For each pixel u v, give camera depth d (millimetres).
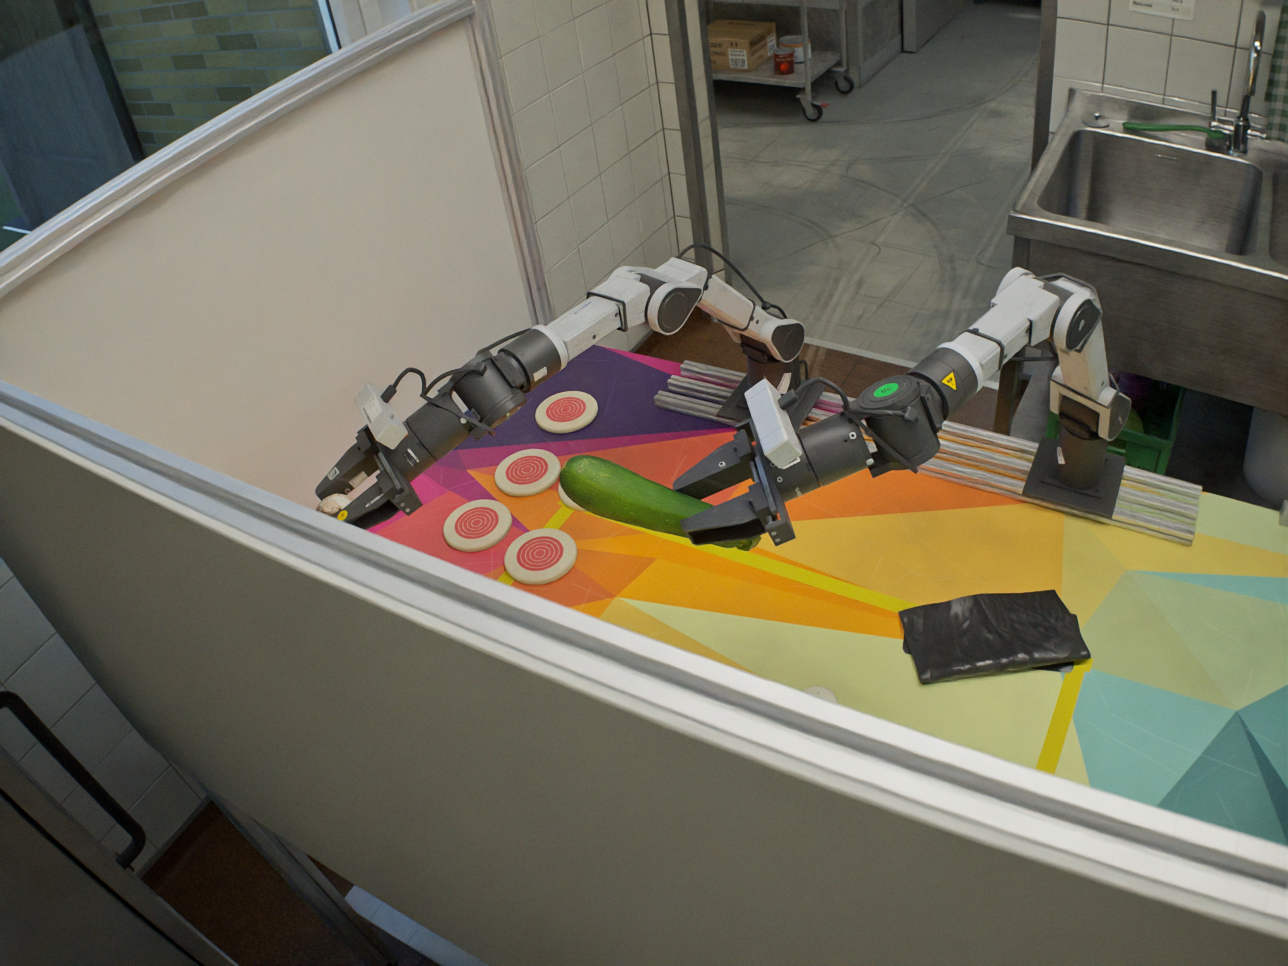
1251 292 1599
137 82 3836
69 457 556
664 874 480
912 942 395
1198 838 299
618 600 1270
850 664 1148
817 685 1132
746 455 923
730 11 4801
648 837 455
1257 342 1652
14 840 856
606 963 672
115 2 3547
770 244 3590
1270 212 1711
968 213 3621
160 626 691
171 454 542
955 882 341
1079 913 315
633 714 375
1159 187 2045
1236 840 295
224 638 610
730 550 1311
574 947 685
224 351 1150
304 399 1293
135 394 1048
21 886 871
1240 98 1890
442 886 766
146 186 959
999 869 320
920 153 4068
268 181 1136
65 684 1601
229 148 1068
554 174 2457
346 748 625
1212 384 1763
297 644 533
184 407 1117
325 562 457
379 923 1574
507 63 2175
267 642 562
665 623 1232
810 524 1329
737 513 885
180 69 3614
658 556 1320
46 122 4469
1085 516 1267
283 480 1296
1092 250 1732
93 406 1000
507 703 430
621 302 1121
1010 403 2091
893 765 349
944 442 1387
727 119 4572
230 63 3427
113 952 1000
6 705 843
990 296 3176
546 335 1074
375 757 602
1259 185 1864
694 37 2648
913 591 1218
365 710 546
